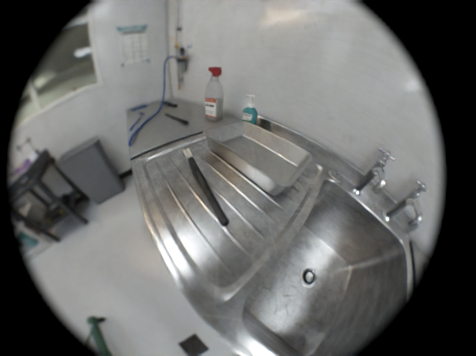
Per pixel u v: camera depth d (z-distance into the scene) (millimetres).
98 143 822
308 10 137
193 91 903
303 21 178
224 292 135
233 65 507
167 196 262
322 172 360
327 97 293
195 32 520
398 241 142
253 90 513
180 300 598
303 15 161
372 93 166
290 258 391
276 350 69
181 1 373
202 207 250
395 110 126
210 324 96
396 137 152
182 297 618
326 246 411
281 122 493
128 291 546
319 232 436
